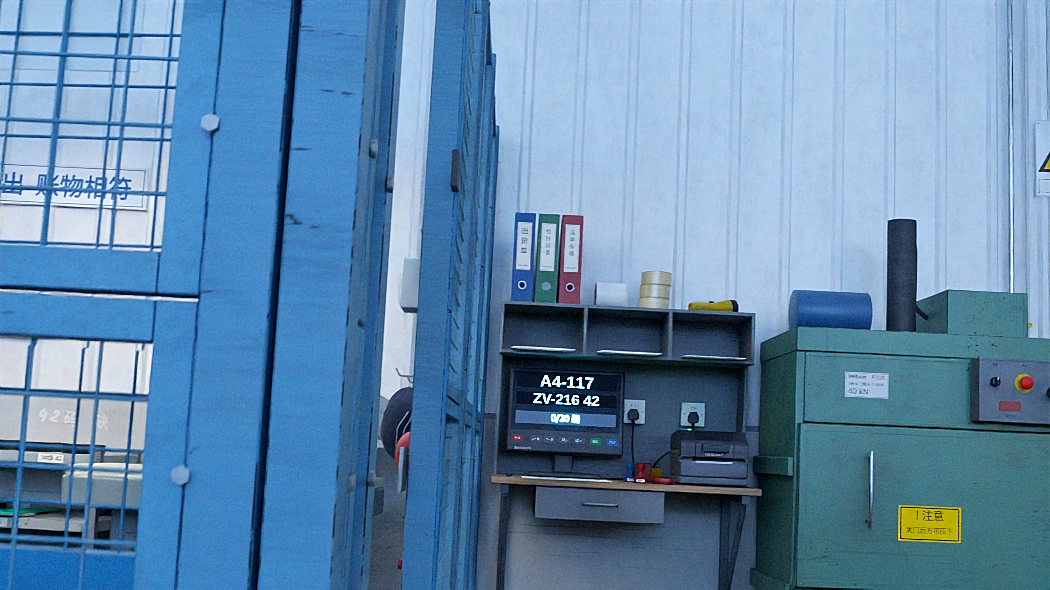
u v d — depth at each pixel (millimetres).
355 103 859
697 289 4624
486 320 4530
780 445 4094
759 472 4323
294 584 817
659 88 4722
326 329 839
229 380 834
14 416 4525
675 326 4576
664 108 4712
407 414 2790
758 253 4643
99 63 1141
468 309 2827
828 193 4675
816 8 4768
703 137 4699
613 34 4747
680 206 4645
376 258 1022
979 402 3845
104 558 1058
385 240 1037
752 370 4587
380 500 3939
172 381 844
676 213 4650
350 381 863
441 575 2629
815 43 4750
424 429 1949
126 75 886
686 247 4644
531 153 4685
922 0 4776
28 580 1059
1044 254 4634
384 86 1041
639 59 4734
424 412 1952
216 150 854
